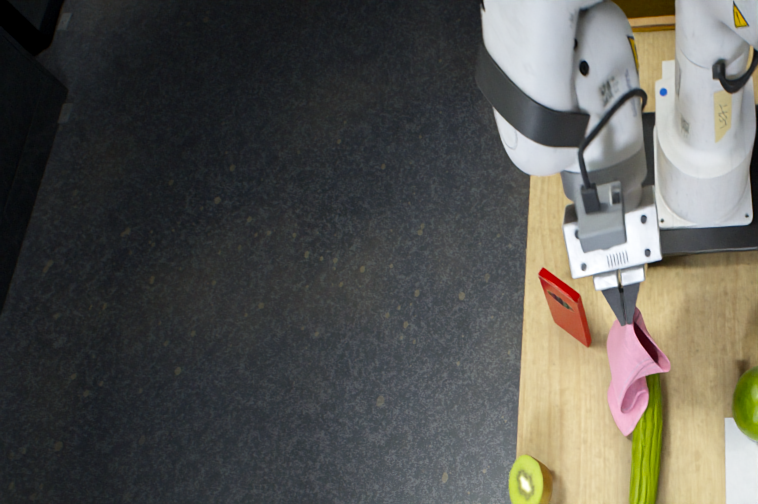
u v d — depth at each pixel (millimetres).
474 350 1433
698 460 631
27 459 1421
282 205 1574
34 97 1622
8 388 1474
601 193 387
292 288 1506
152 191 1608
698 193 623
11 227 1559
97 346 1492
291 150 1619
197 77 1705
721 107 552
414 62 1677
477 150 1586
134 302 1520
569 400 656
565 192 446
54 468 1411
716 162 606
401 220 1541
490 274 1485
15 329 1518
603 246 387
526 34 320
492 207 1537
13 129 1568
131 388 1456
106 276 1545
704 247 667
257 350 1465
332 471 1372
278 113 1655
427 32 1703
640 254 473
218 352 1469
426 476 1357
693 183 613
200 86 1696
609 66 383
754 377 577
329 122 1637
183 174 1618
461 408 1396
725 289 681
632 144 419
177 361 1469
